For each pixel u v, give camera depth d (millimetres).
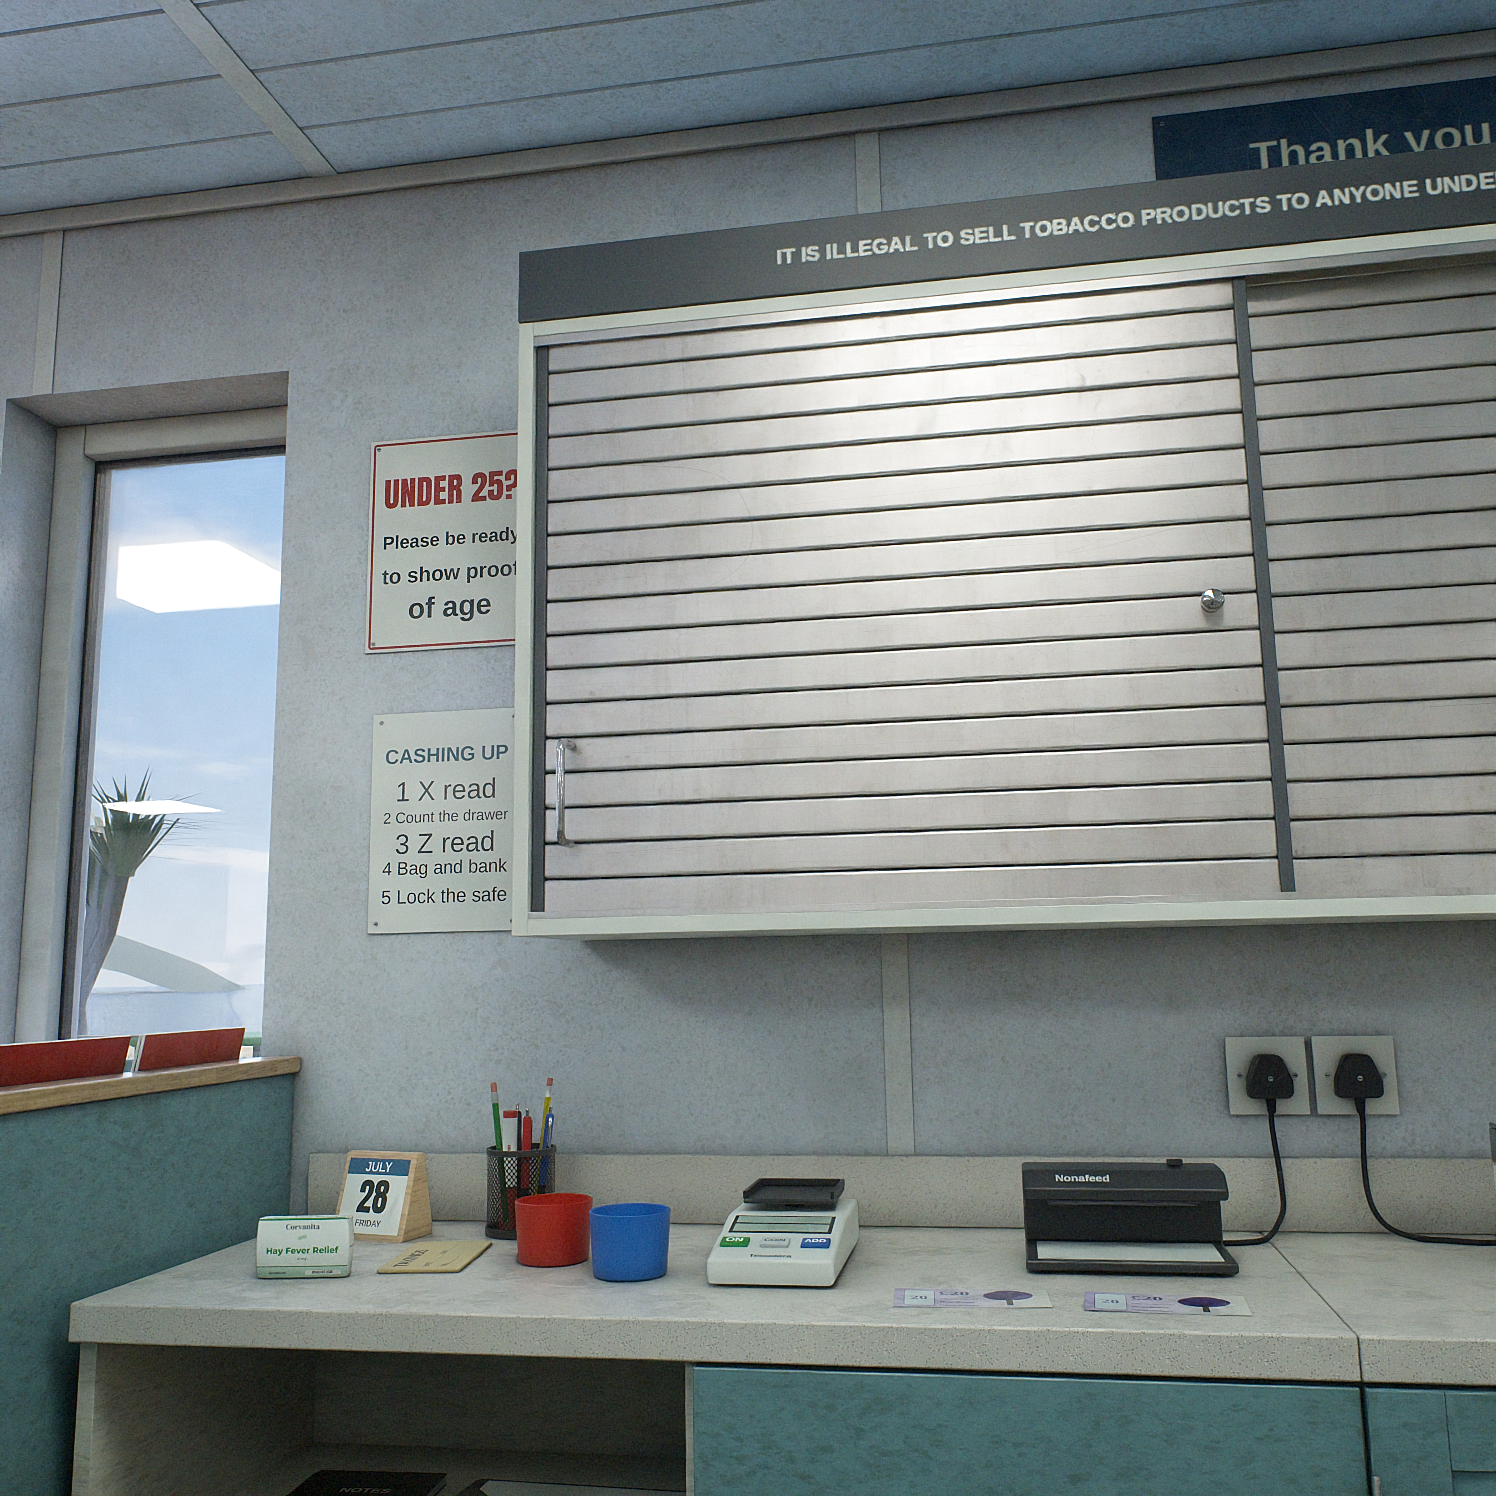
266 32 1707
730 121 1902
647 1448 1643
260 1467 1595
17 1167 1300
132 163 1974
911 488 1546
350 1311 1268
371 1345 1259
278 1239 1411
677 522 1590
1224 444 1493
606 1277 1366
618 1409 1656
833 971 1707
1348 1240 1503
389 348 1957
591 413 1630
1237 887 1417
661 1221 1383
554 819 1558
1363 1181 1536
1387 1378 1110
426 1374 1703
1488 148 1480
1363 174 1500
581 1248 1454
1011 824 1468
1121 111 1821
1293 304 1529
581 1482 1559
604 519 1605
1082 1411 1147
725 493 1584
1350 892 1389
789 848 1505
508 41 1732
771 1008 1713
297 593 1920
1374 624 1460
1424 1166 1541
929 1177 1632
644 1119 1718
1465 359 1487
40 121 1875
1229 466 1487
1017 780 1473
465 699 1851
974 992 1673
